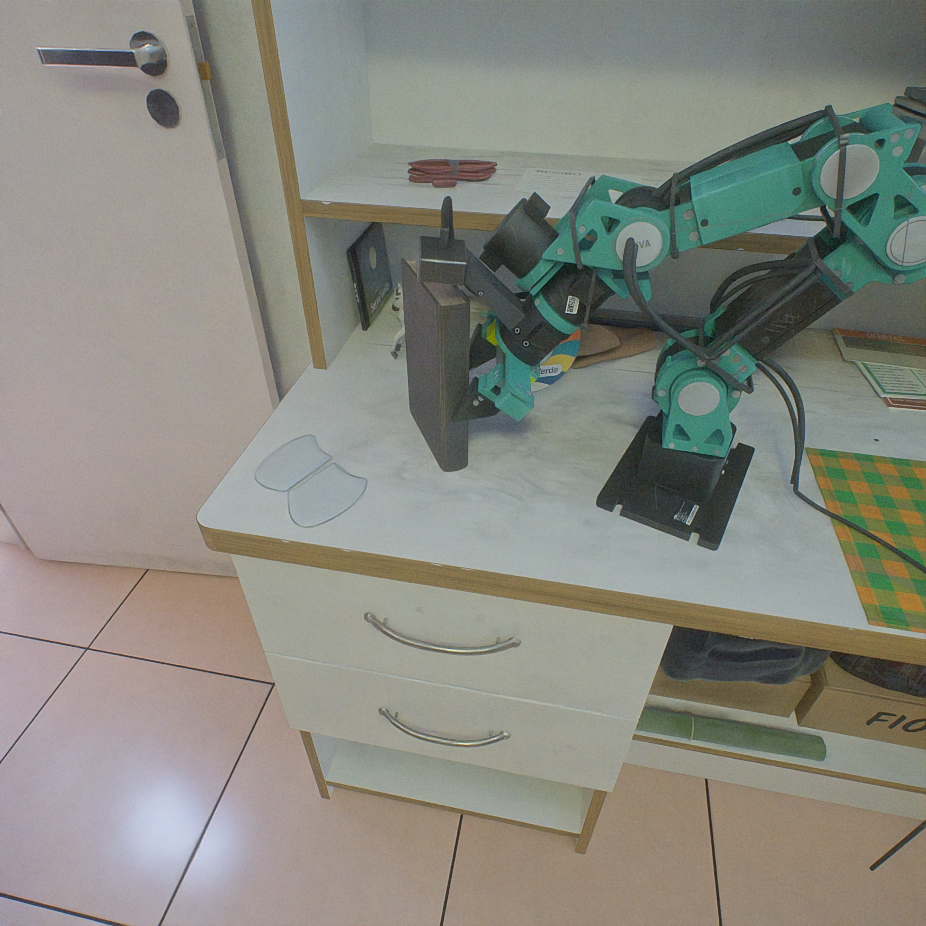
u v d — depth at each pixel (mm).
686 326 955
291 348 1198
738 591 573
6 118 880
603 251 520
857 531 632
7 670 1310
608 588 574
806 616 552
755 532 631
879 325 952
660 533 629
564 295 567
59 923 974
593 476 696
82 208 953
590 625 640
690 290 973
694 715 1038
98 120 869
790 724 1028
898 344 922
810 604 562
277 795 1123
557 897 1007
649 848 1064
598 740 780
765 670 915
